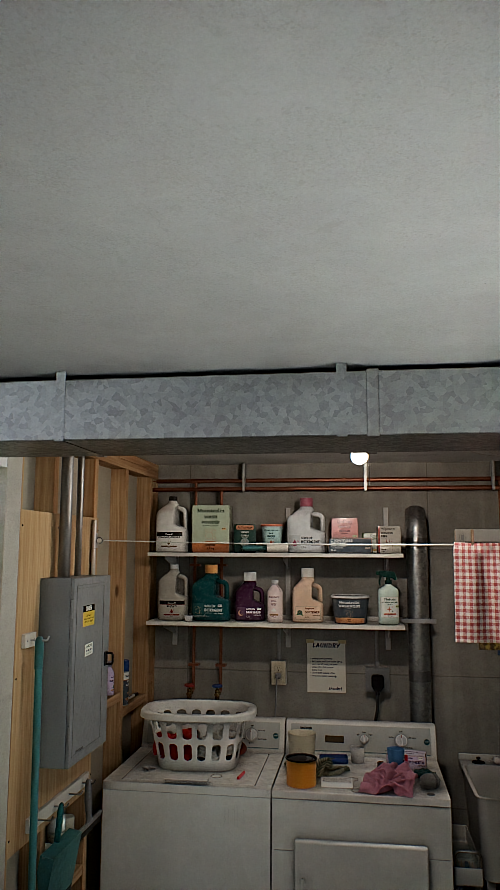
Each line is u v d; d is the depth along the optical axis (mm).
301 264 1170
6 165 871
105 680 2744
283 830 2897
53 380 1893
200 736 3395
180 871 2931
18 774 2306
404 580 3737
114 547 3413
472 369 1739
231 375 1824
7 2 611
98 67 693
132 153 843
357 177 895
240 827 2918
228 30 642
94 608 2642
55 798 2546
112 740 3301
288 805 2906
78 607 2494
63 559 2564
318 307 1377
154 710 3341
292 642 3780
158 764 3252
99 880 3231
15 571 2307
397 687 3676
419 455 3536
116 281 1248
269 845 2894
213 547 3715
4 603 2233
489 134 801
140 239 1078
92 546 2934
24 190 932
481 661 3634
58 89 726
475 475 3752
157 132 800
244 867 2897
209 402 1823
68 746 2398
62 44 661
